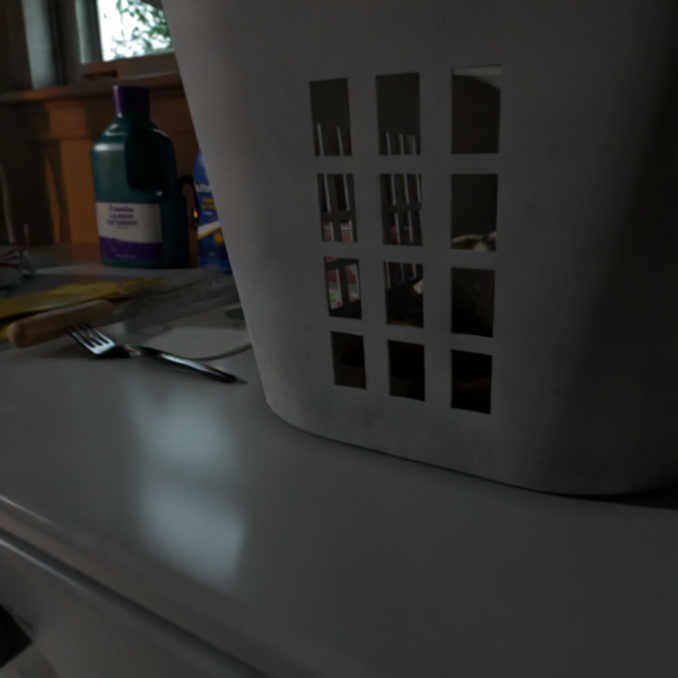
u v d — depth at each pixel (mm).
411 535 259
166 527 265
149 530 263
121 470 316
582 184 228
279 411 373
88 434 359
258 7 268
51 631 287
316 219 295
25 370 475
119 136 943
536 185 237
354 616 212
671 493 293
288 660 201
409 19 237
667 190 220
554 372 264
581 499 288
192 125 1233
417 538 257
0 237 1614
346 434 340
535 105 226
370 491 295
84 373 468
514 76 226
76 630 273
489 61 228
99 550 253
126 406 402
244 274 344
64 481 304
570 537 258
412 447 319
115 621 253
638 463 279
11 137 1606
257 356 378
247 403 407
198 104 317
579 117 220
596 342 251
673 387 260
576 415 269
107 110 1358
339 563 240
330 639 201
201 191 913
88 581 269
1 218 1722
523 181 239
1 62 1553
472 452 301
